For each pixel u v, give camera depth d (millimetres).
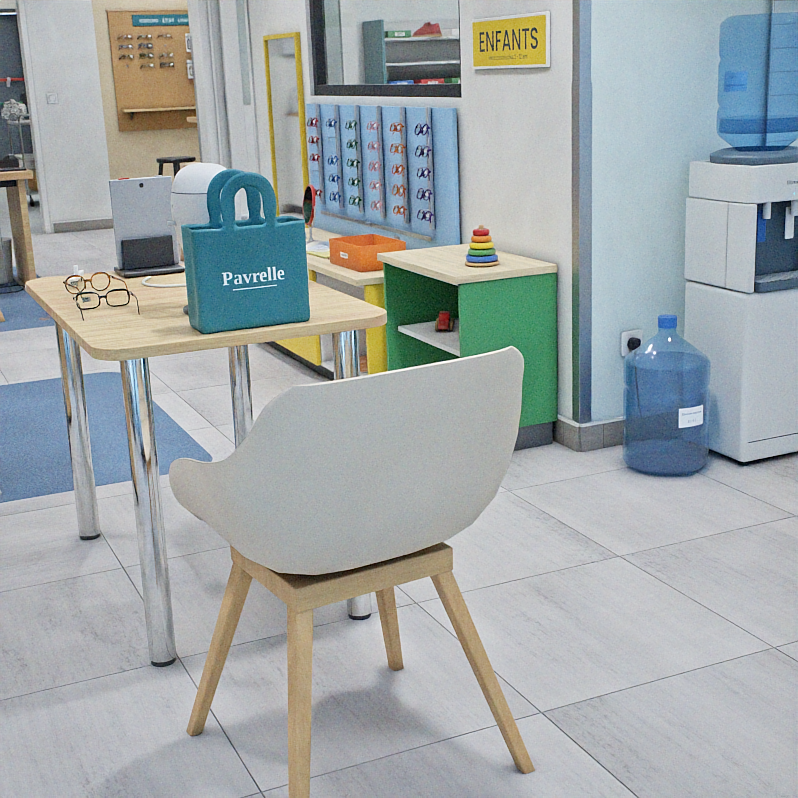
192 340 2525
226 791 2249
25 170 7536
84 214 10592
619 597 2984
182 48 10609
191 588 3139
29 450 4371
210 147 7599
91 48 10316
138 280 3288
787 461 3921
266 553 1984
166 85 10622
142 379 2562
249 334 2573
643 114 3911
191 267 2581
